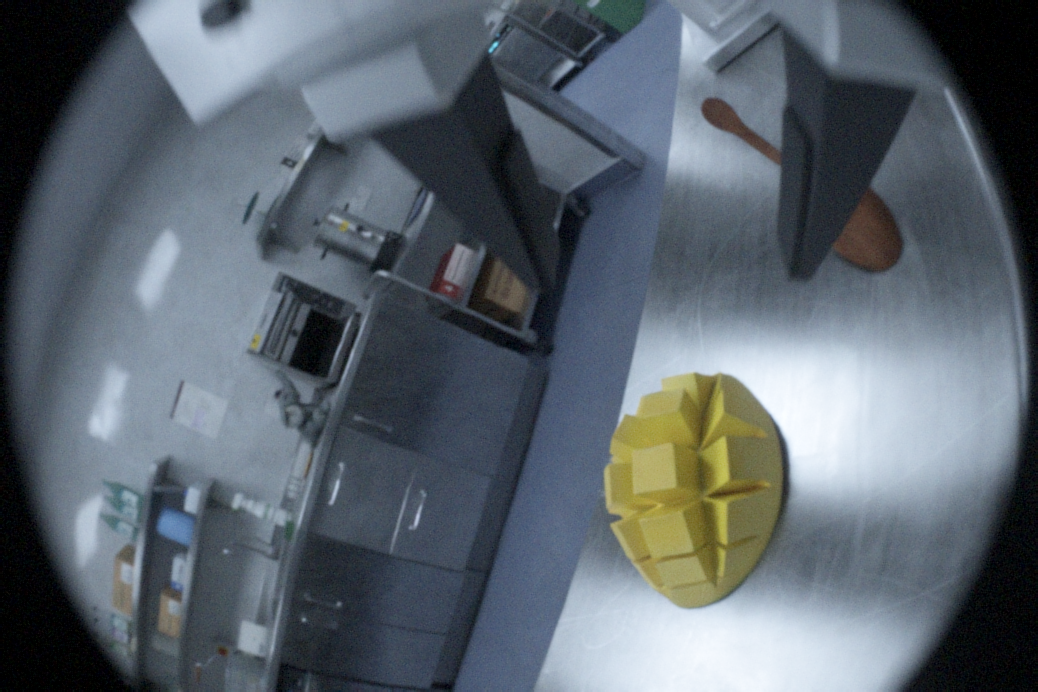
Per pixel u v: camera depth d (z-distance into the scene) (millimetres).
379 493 1749
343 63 55
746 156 261
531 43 3550
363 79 56
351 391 1749
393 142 69
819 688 106
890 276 150
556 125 2083
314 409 1750
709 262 263
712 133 301
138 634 1336
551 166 2407
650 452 184
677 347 263
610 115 2818
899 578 103
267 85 2150
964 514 89
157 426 1798
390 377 1831
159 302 1865
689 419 192
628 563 227
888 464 128
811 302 188
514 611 1712
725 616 162
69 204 1303
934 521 100
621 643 202
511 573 1849
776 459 170
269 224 1952
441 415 1914
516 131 81
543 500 1881
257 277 2151
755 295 223
